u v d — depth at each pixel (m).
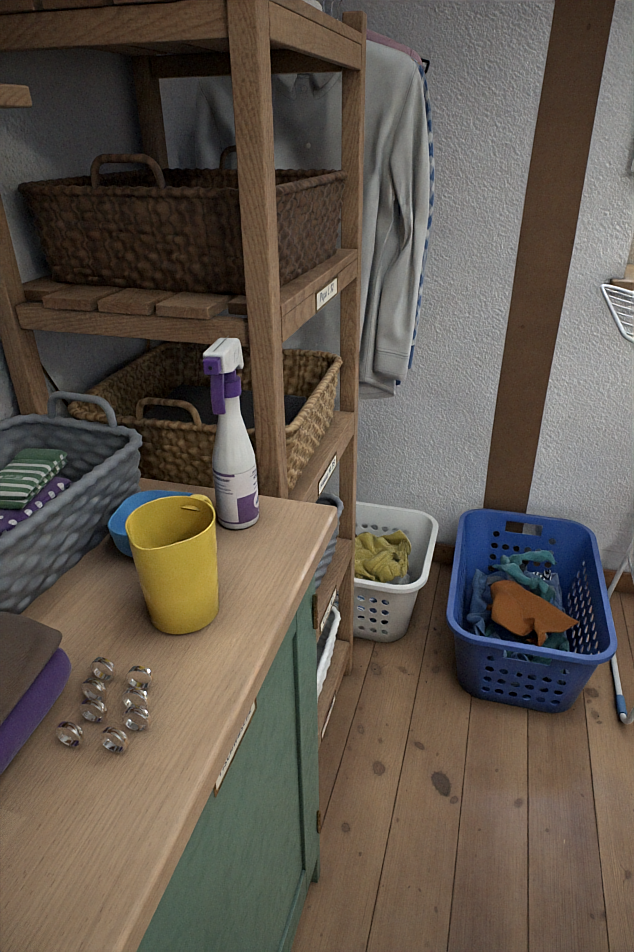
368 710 1.593
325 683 1.507
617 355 1.660
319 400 1.075
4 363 0.930
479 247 1.630
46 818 0.449
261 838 0.793
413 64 1.119
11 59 0.869
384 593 1.672
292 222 0.845
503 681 1.609
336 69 1.024
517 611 1.617
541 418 1.799
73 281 0.903
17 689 0.477
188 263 0.833
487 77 1.450
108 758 0.491
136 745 0.502
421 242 1.261
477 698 1.623
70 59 0.980
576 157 1.473
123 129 1.133
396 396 1.897
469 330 1.740
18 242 0.926
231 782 0.648
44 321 0.866
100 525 0.740
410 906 1.190
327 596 1.290
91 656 0.587
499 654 1.494
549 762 1.457
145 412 1.234
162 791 0.466
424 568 1.703
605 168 1.469
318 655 1.583
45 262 0.985
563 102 1.430
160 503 0.618
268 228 0.711
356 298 1.191
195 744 0.502
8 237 0.842
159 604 0.584
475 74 1.454
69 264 0.888
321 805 1.371
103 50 1.014
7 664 0.494
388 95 1.142
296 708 0.878
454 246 1.646
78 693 0.549
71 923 0.389
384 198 1.239
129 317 0.824
